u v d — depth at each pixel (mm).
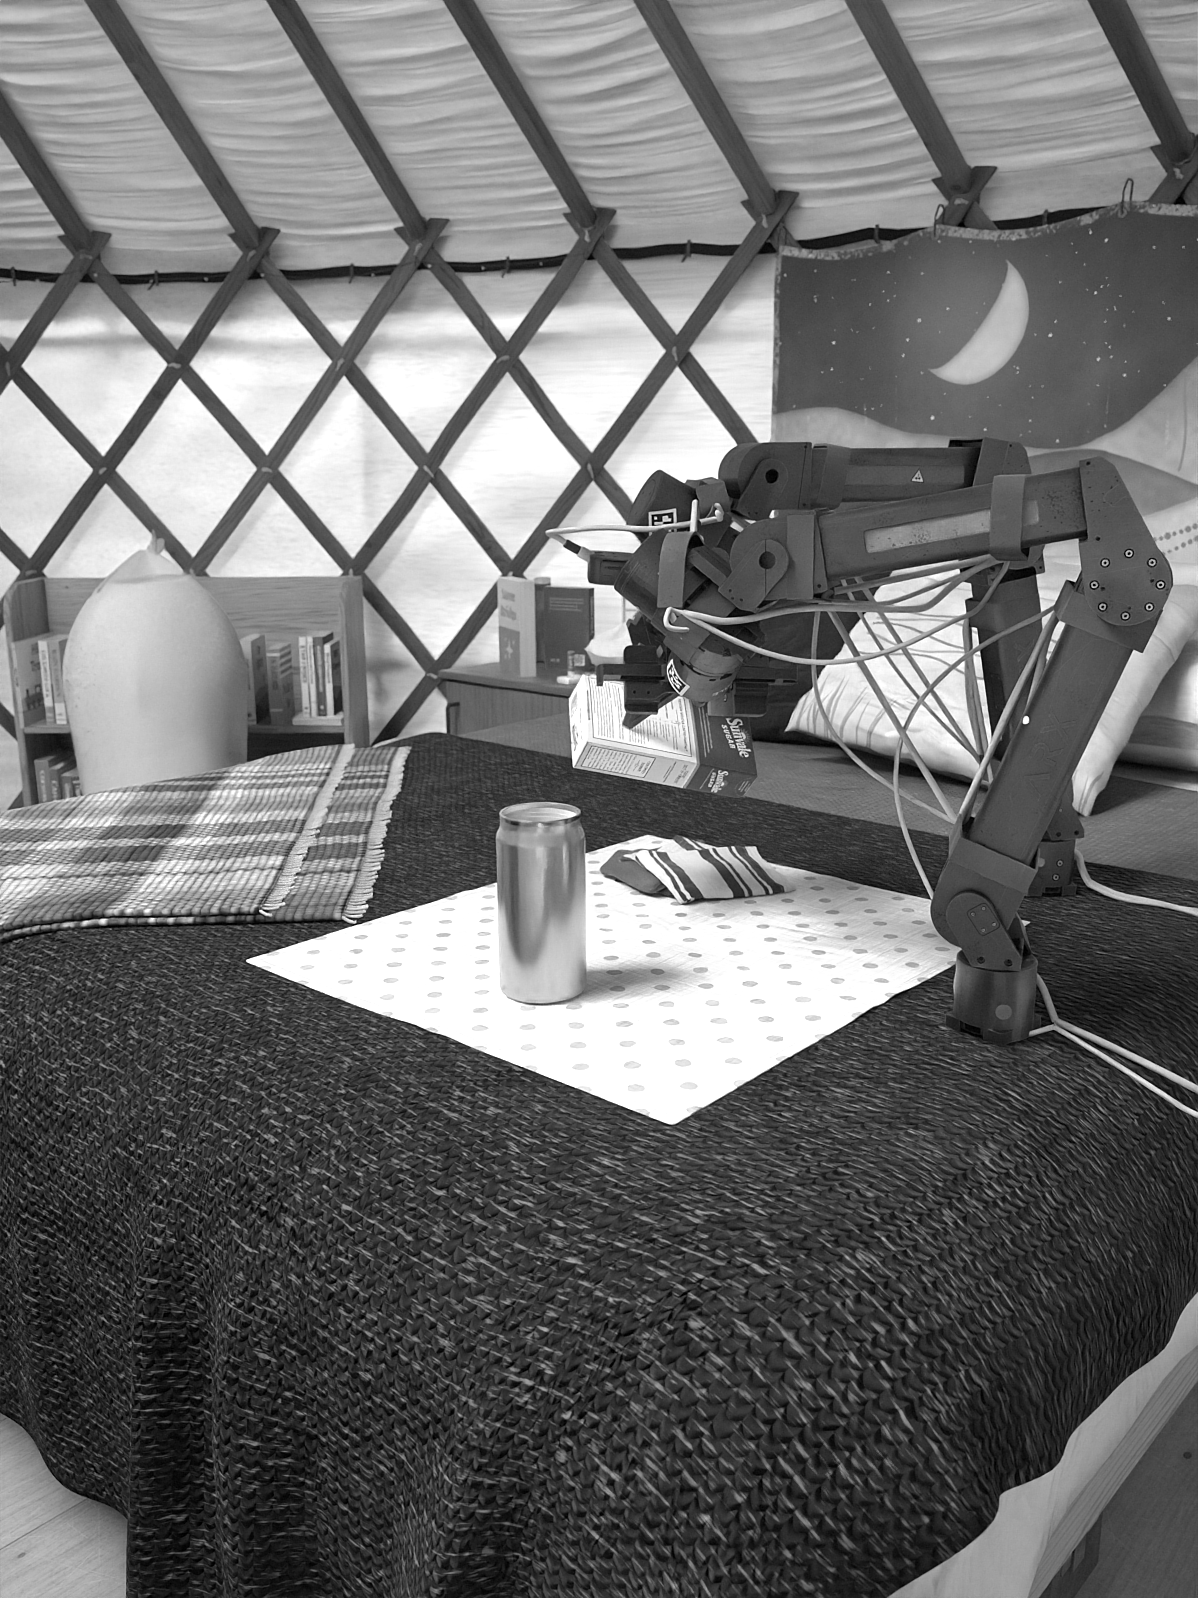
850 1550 730
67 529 3488
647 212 3034
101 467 3451
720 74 2577
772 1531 730
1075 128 2488
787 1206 842
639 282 3119
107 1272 1154
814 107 2595
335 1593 1007
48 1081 1200
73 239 3287
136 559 2834
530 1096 989
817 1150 909
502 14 2530
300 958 1265
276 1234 983
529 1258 854
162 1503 1110
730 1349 763
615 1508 775
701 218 3020
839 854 1589
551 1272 841
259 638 3325
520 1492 826
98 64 2771
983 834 1041
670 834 1679
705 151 2801
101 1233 1148
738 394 3081
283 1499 996
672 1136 928
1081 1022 1116
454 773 2016
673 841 1549
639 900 1425
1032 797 1023
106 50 2733
